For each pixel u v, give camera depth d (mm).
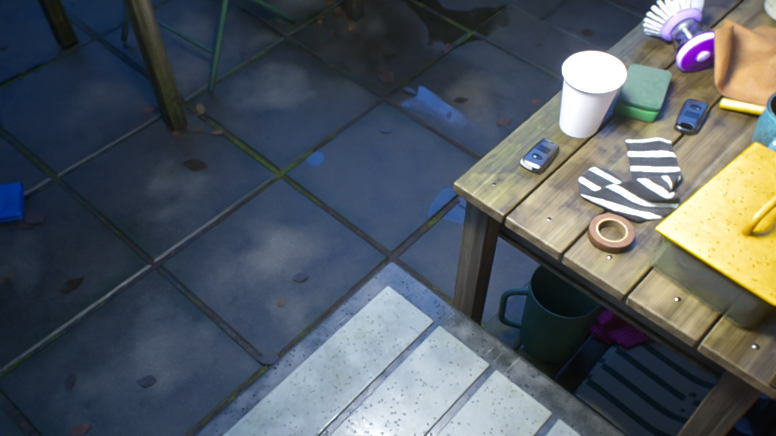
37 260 2074
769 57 1285
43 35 2657
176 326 1943
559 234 1088
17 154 2314
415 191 2222
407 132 2374
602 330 1604
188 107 2452
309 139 2356
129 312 1970
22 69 2549
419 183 2241
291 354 1217
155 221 2155
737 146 1192
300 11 2755
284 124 2398
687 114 1214
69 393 1836
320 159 2303
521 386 1182
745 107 1217
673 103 1253
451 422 1141
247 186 2236
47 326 1948
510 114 2422
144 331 1935
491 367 1201
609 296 1160
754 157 1066
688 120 1205
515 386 1177
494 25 2698
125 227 2142
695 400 1513
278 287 2015
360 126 2392
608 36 2650
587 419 1150
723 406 1053
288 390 1173
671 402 1518
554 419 1149
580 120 1172
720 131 1213
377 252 2085
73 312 1972
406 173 2266
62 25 2567
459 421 1142
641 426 1486
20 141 2349
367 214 2169
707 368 1104
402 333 1234
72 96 2474
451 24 2706
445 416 1151
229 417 1153
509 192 1138
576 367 1568
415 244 2101
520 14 2734
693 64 1279
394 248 2093
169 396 1826
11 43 2628
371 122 2403
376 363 1201
